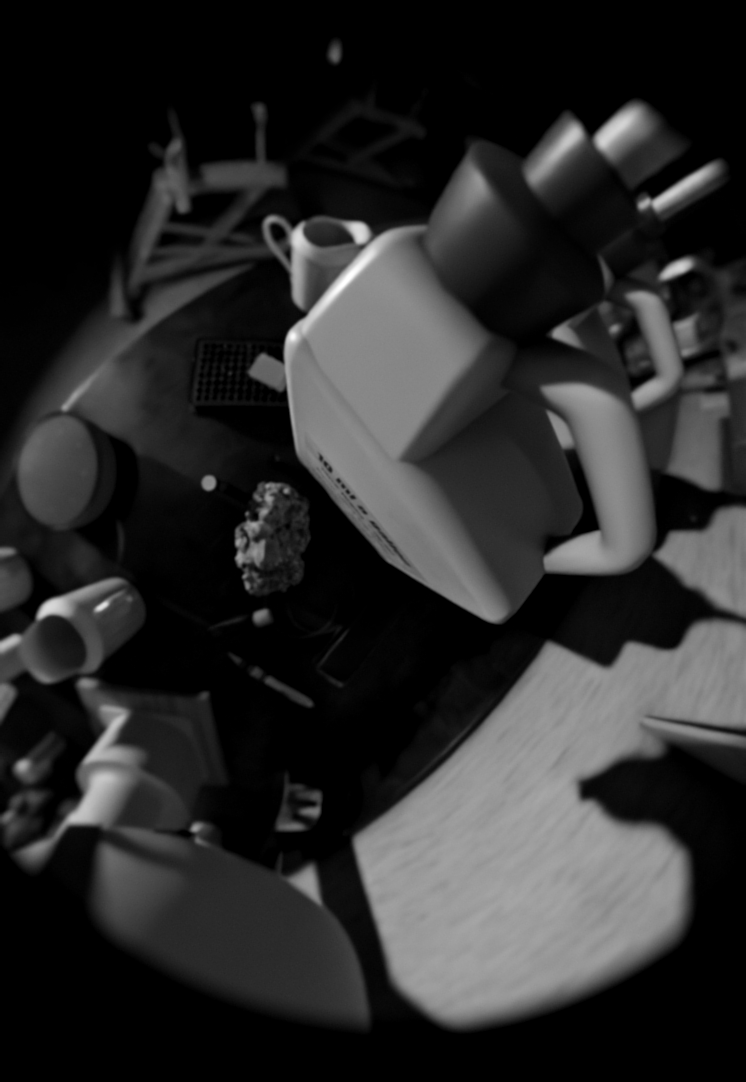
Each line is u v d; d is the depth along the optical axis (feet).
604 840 0.326
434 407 0.202
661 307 0.251
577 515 0.401
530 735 0.740
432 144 3.046
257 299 0.648
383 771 0.920
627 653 0.700
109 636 0.439
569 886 0.277
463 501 0.289
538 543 0.358
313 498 0.846
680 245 2.604
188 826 0.477
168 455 0.629
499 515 0.315
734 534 0.578
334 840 0.708
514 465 0.317
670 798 0.295
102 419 0.506
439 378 0.181
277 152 1.970
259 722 0.842
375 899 0.463
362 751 1.063
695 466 0.907
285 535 0.669
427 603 1.089
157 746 0.521
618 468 0.173
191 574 0.704
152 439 0.598
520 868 0.387
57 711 0.457
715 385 1.032
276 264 0.640
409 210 3.320
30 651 0.271
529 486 0.334
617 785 0.421
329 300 0.168
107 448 0.491
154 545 0.642
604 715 0.611
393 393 0.208
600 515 0.225
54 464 0.389
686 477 0.926
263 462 0.763
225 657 0.773
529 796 0.564
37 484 0.367
